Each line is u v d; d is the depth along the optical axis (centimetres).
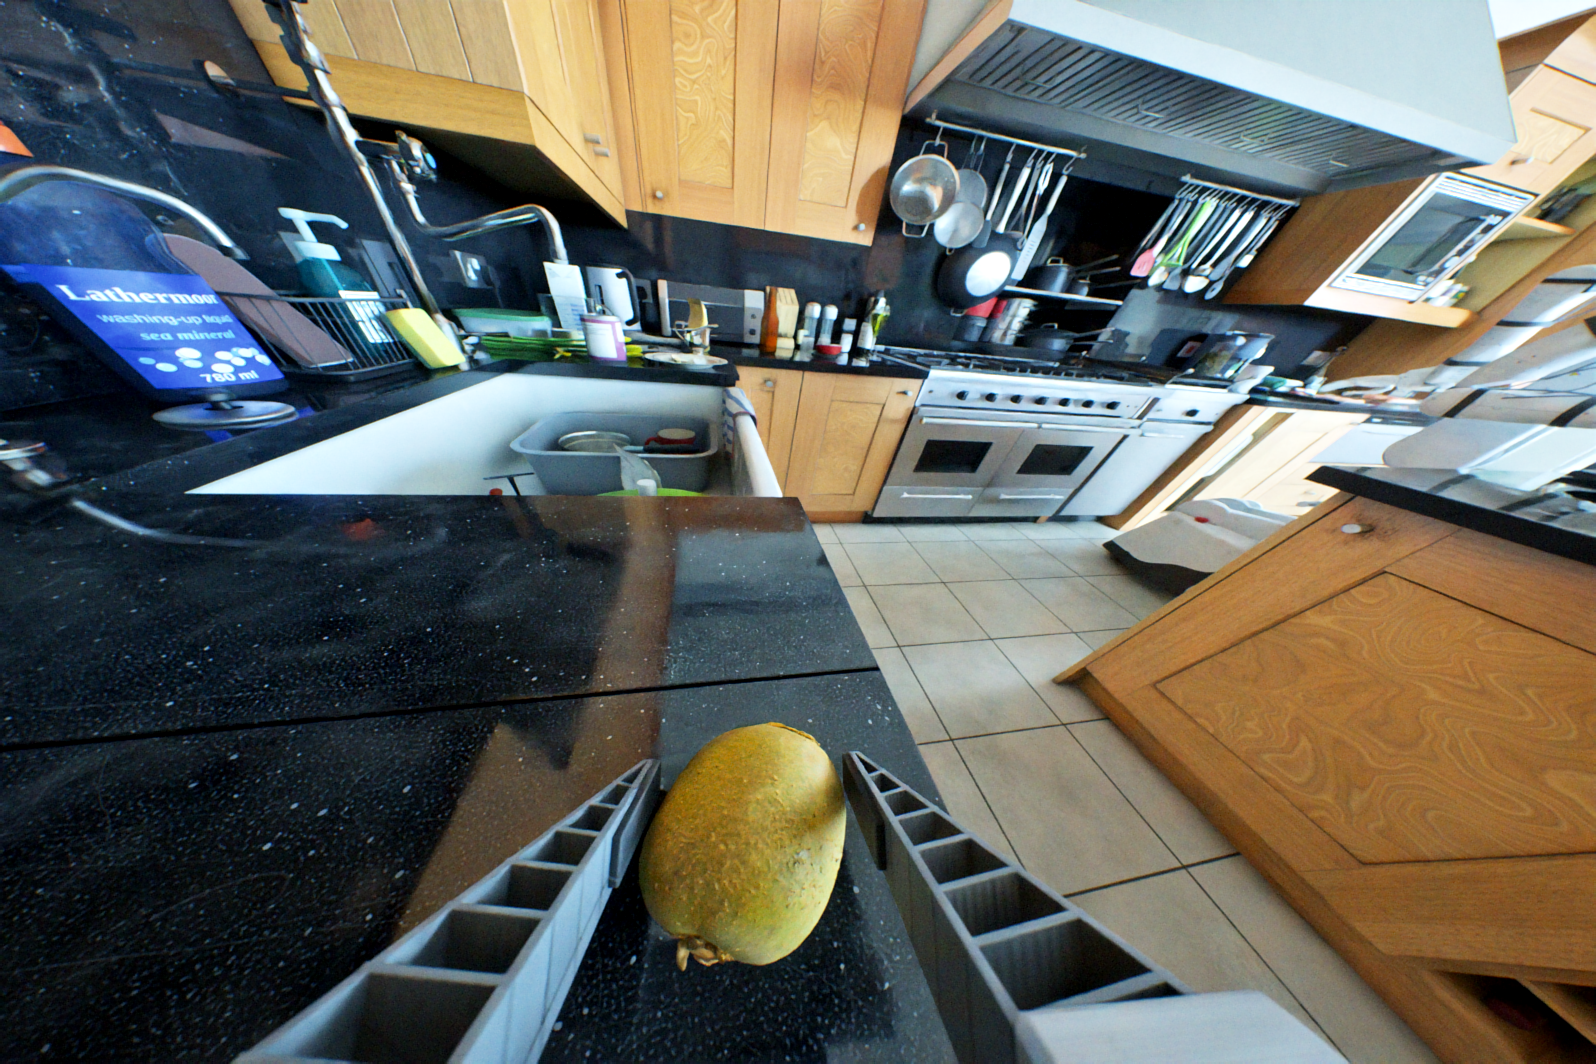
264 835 10.1
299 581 18.2
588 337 76.6
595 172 91.8
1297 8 90.2
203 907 8.9
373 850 10.1
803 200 133.6
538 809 11.2
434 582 19.0
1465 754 51.8
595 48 95.6
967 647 122.5
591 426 85.8
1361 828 60.3
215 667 14.1
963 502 179.2
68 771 10.9
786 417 134.1
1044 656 122.2
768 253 142.4
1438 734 53.7
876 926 9.7
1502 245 169.8
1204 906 70.7
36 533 19.3
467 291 94.0
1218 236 155.5
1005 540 188.0
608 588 19.8
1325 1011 60.6
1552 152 130.4
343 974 8.3
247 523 21.7
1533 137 126.3
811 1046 8.0
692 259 140.3
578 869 6.3
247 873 9.5
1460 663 52.0
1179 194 148.2
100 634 14.8
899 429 145.0
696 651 16.8
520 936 5.4
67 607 15.7
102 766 11.1
